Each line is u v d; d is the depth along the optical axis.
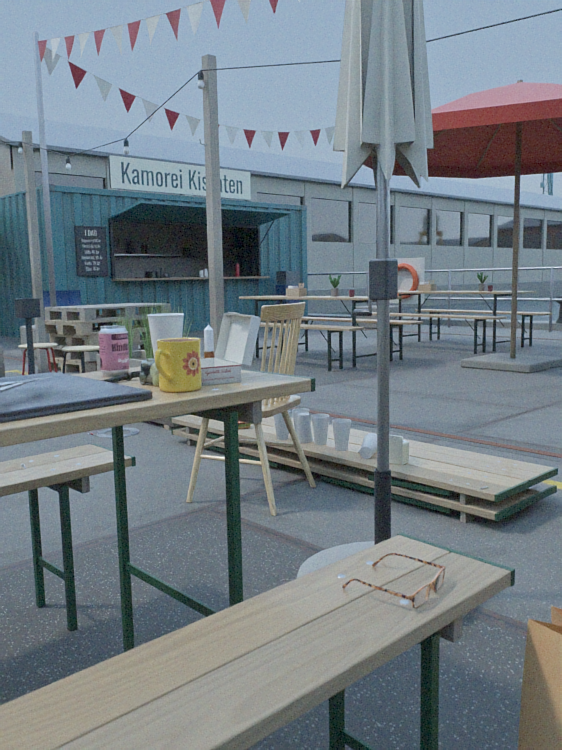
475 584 1.146
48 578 2.298
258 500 3.065
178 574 2.309
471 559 1.247
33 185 6.404
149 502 3.068
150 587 2.215
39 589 2.084
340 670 0.903
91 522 2.826
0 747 0.766
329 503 3.006
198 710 0.825
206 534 2.667
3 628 1.970
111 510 2.970
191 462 3.729
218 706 0.832
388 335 2.019
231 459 1.357
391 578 1.175
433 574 1.188
